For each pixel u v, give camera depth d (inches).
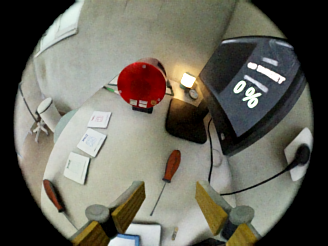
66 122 12.11
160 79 4.24
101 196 3.65
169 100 13.83
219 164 8.11
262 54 1.98
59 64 10.99
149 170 6.19
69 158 3.99
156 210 4.20
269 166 3.42
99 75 19.16
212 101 7.39
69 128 5.54
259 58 2.35
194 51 15.30
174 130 9.15
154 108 11.32
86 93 23.17
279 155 2.66
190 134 9.48
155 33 12.44
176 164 6.17
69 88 19.92
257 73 2.78
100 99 9.46
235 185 6.49
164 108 11.97
